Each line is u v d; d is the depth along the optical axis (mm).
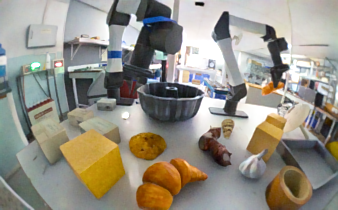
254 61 5215
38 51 824
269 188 123
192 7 1924
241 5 1331
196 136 320
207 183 175
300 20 718
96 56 2270
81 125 223
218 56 6006
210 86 2690
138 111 446
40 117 922
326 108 906
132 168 197
